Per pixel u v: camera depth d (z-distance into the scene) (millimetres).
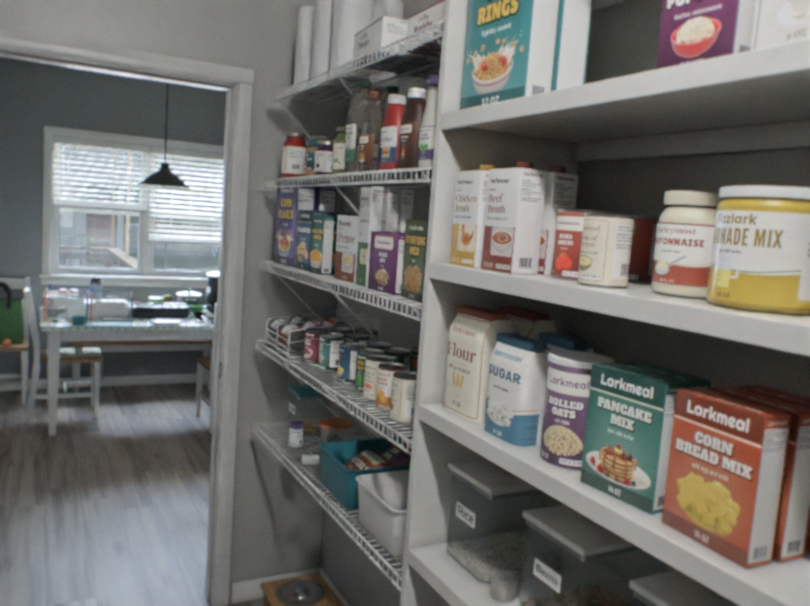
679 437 921
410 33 1734
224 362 2689
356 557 2679
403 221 1881
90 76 5660
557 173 1265
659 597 992
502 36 1278
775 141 1145
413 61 1849
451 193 1445
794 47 753
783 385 1161
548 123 1318
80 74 5625
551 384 1150
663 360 1383
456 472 1464
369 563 2576
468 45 1368
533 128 1395
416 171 1538
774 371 1176
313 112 2731
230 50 2557
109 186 5843
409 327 2322
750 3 870
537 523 1227
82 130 5674
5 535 3265
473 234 1357
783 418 820
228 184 2636
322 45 2237
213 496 2792
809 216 816
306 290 2815
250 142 2635
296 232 2370
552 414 1146
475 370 1362
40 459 4240
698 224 963
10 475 3966
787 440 828
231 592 2839
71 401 5500
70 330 4593
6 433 4657
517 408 1232
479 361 1357
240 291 2679
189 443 4721
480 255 1357
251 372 2755
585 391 1116
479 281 1282
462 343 1397
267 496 2855
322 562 2992
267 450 2829
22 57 2296
